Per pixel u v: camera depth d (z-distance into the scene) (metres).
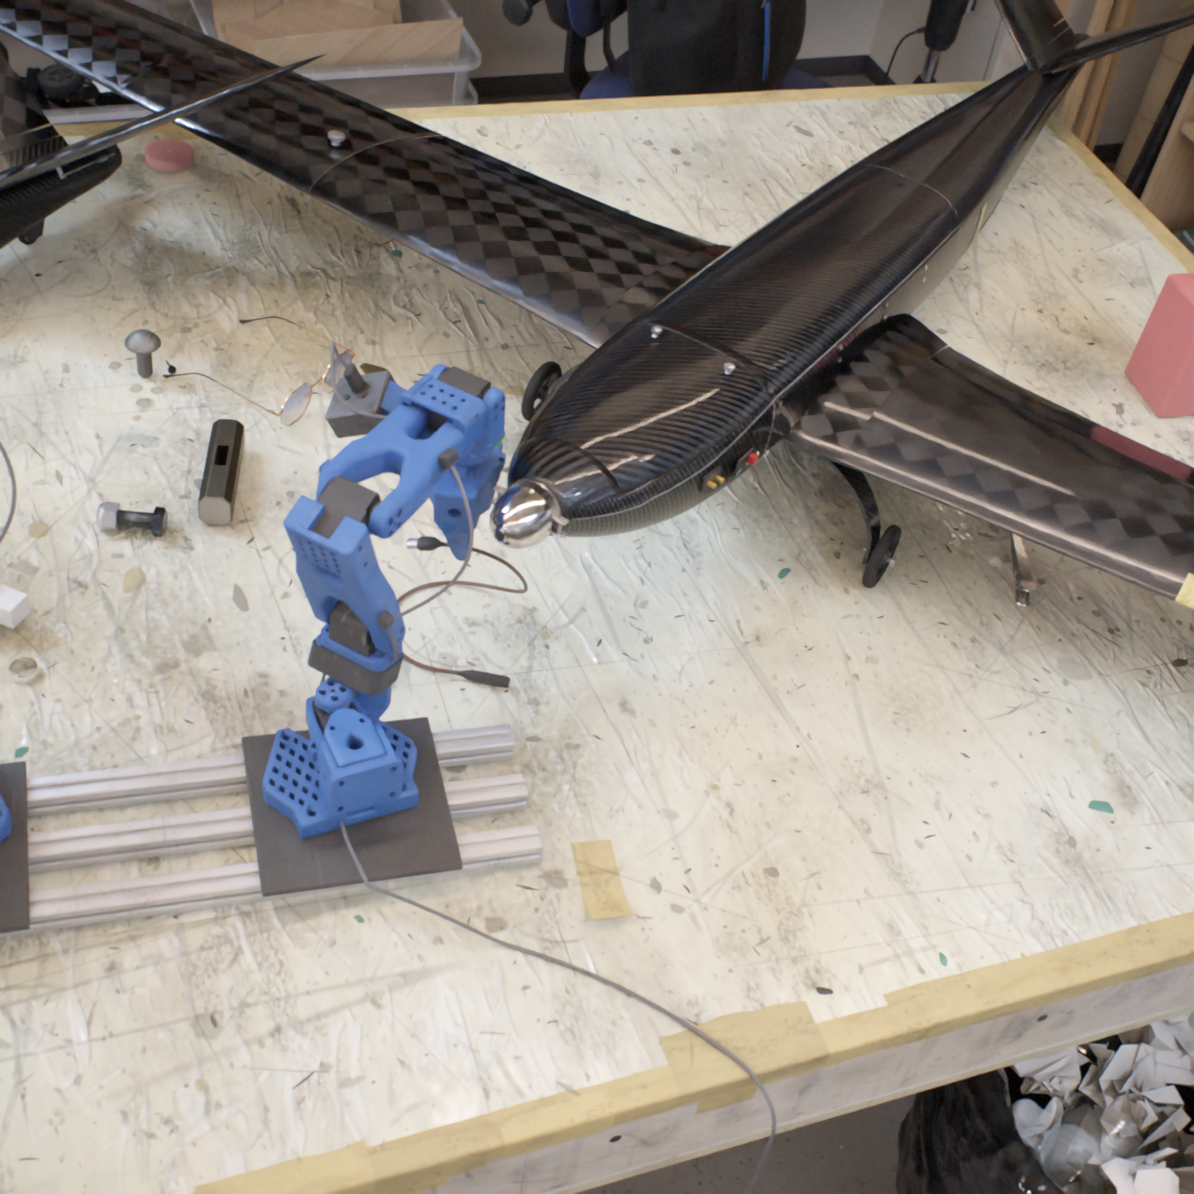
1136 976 1.178
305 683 1.236
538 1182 1.069
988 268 1.801
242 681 1.229
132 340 1.423
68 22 1.580
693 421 1.164
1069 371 1.683
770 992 1.106
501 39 3.497
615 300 1.396
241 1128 0.984
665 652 1.315
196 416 1.432
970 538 1.472
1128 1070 1.423
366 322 1.564
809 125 1.971
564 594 1.345
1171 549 1.269
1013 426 1.370
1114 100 3.671
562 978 1.089
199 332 1.516
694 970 1.109
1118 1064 1.418
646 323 1.258
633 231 1.522
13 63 3.132
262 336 1.525
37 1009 1.018
